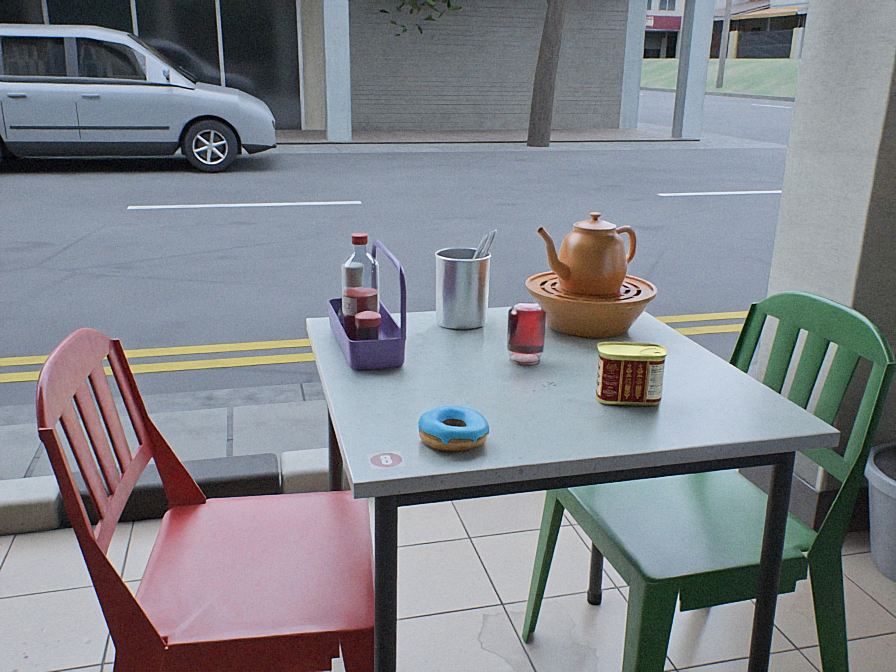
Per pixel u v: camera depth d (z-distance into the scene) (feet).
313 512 5.107
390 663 3.799
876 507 6.940
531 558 7.191
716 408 4.138
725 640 6.219
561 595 6.710
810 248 7.381
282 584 4.412
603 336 5.152
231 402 10.330
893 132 6.511
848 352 4.900
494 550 7.298
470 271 5.152
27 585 6.734
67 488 3.674
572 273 5.120
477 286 5.205
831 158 7.053
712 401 4.223
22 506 7.391
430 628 6.285
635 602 4.591
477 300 5.236
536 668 5.893
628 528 4.984
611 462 3.637
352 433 3.793
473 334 5.196
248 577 4.469
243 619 4.123
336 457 5.609
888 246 6.833
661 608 4.518
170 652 3.935
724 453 3.774
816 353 5.146
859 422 4.742
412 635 6.206
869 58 6.572
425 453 3.612
